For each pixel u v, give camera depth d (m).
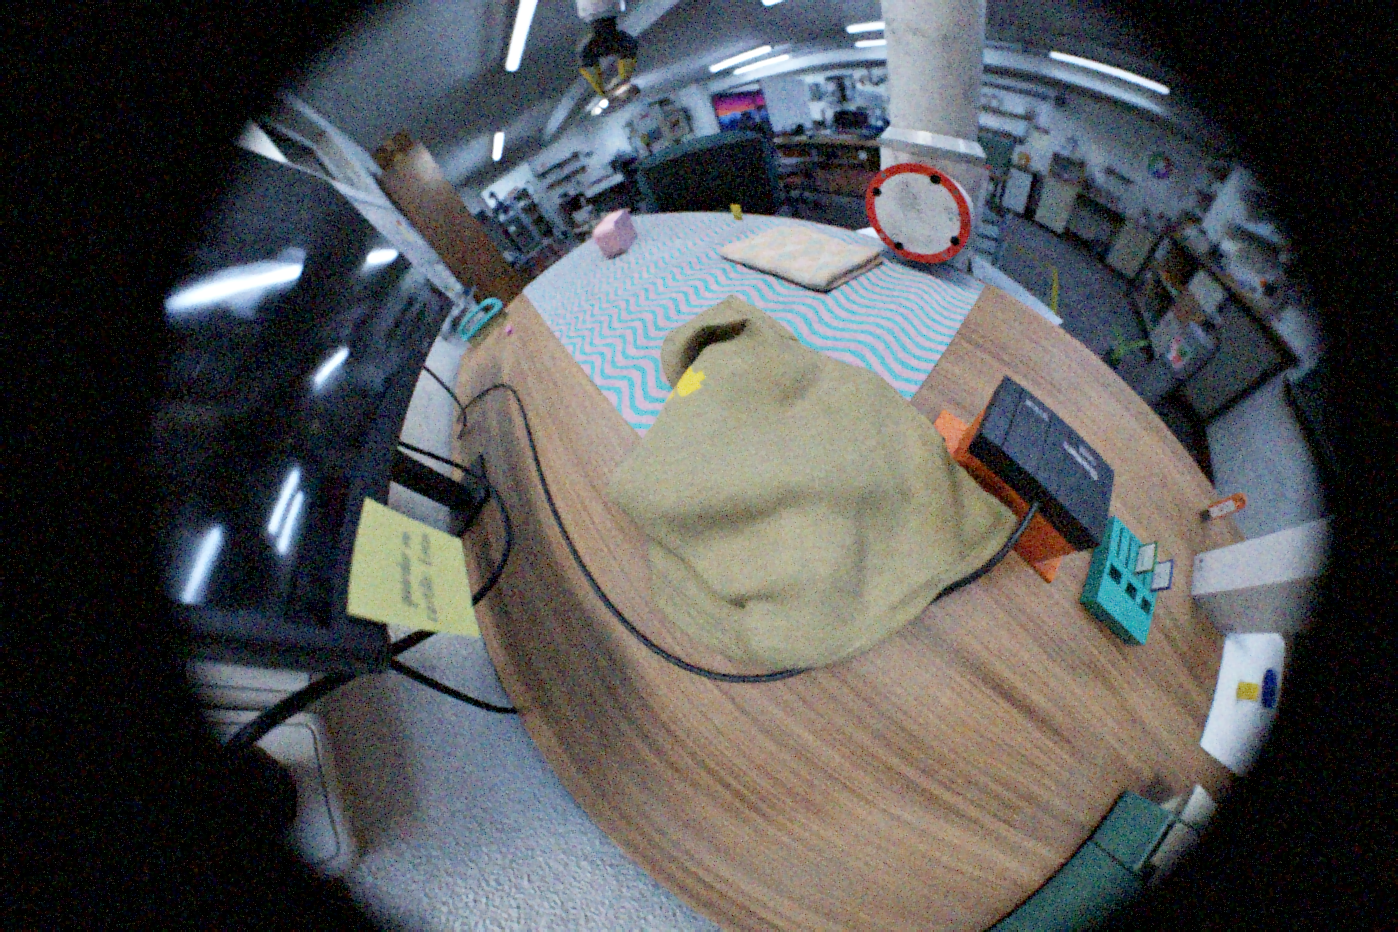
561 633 0.164
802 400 0.192
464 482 0.259
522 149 2.023
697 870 0.058
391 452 0.070
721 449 0.169
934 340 0.201
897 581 0.135
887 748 0.094
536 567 0.193
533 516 0.216
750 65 1.748
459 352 0.603
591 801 0.094
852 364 0.207
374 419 0.065
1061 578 0.102
